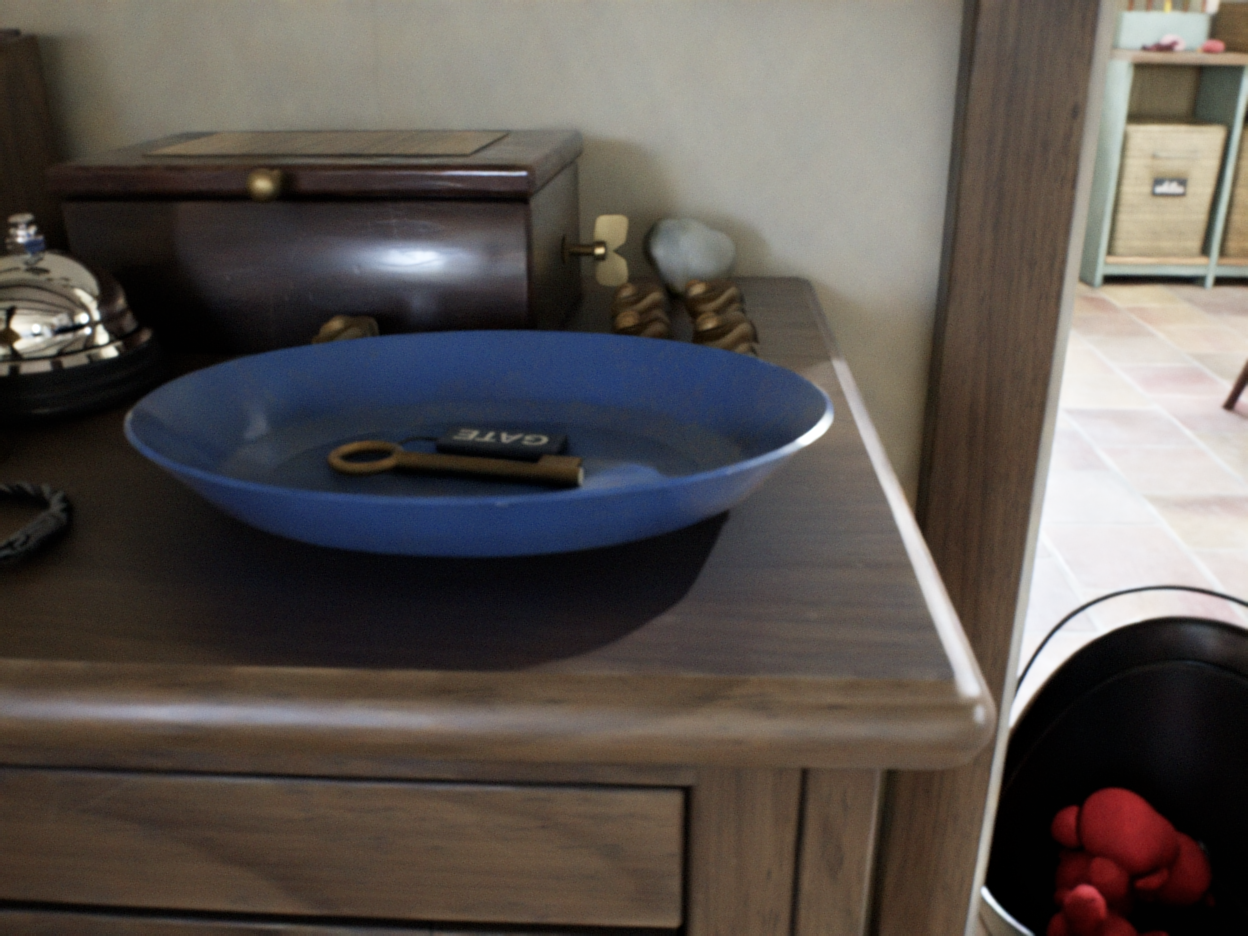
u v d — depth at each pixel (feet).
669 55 1.948
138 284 1.571
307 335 1.572
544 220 1.561
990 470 2.125
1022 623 2.372
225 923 1.020
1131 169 12.239
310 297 1.549
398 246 1.505
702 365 1.261
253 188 1.418
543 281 1.571
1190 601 6.150
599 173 2.035
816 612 0.919
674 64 1.953
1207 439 8.395
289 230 1.514
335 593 0.955
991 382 2.055
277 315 1.565
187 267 1.552
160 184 1.499
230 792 0.955
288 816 0.963
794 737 0.813
